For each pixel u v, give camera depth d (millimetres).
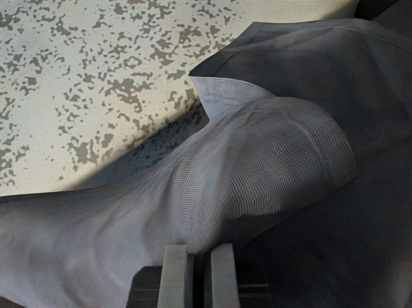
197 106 345
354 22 263
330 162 137
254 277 126
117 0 365
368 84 248
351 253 196
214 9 362
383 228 203
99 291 157
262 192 133
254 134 143
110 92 338
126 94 338
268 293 119
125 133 328
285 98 160
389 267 190
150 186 166
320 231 206
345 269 189
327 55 254
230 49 276
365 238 202
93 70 344
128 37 354
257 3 365
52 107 334
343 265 190
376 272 189
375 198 215
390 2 489
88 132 328
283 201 137
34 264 172
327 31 265
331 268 187
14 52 349
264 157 135
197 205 133
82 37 354
